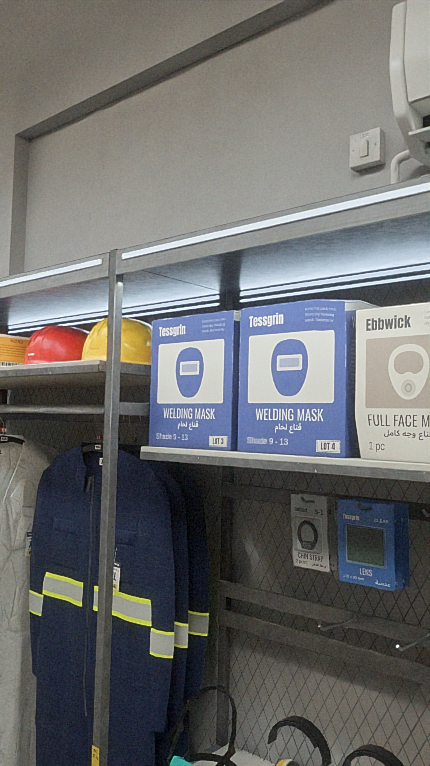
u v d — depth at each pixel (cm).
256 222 118.9
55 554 184.5
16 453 200.9
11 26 272.9
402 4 136.9
